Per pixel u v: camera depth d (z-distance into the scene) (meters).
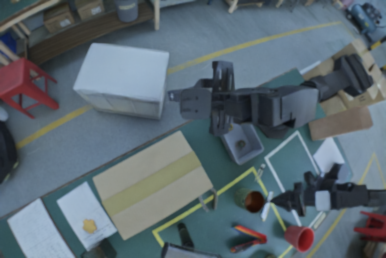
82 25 1.382
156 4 1.322
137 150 0.567
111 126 1.294
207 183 0.443
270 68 1.782
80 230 0.450
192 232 0.519
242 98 0.246
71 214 0.460
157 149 0.447
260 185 0.608
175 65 1.558
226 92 0.303
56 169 1.109
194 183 0.437
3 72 0.796
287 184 0.629
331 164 0.700
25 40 1.252
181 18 1.765
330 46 2.305
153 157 0.439
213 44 1.723
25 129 1.130
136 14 1.465
